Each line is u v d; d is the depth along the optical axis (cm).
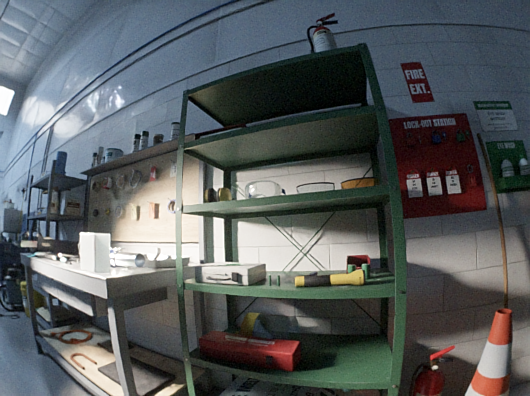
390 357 77.9
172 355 149.4
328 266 120.3
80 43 336.1
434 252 101.0
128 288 87.1
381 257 109.2
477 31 96.9
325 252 122.0
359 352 87.7
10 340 119.1
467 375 80.4
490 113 94.1
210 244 148.0
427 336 95.1
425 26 112.2
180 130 107.2
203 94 115.3
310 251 124.9
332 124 92.5
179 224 99.7
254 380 111.9
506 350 35.3
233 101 124.6
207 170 156.2
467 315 88.4
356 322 110.5
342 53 83.4
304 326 120.0
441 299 95.8
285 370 79.3
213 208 94.6
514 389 60.8
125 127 201.6
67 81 313.4
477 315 86.0
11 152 479.0
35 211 203.1
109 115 217.4
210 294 143.6
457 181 97.8
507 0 83.1
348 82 107.5
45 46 450.6
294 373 77.0
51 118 314.7
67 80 314.8
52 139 291.6
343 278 77.0
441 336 92.1
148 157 177.0
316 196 80.3
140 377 104.0
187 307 148.9
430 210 103.7
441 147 104.4
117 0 308.6
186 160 159.3
